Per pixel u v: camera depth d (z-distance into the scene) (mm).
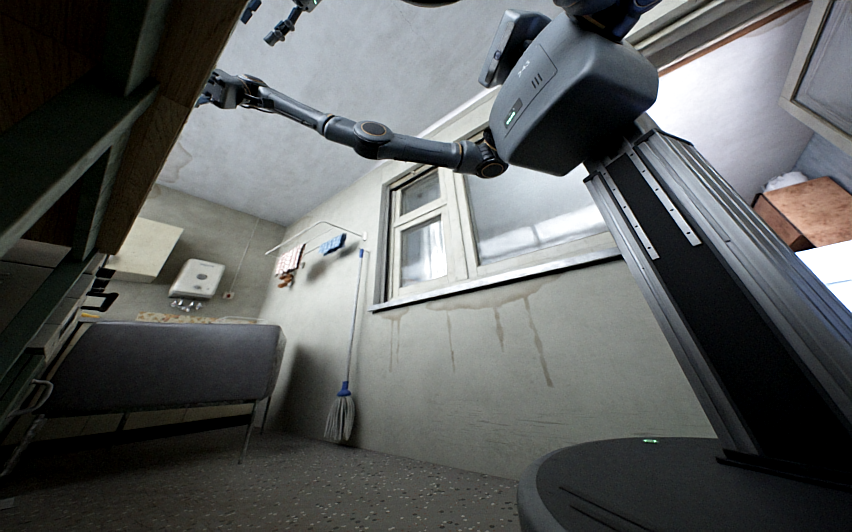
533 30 688
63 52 282
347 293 1840
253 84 621
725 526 213
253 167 2332
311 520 647
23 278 637
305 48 1492
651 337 766
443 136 1907
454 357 1129
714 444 412
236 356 1238
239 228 2868
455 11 1363
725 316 363
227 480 917
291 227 3173
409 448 1086
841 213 2184
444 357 1159
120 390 1045
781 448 304
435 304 1313
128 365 1089
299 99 1769
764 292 334
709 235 393
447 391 1086
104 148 273
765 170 2699
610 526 217
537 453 819
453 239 1540
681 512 235
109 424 1467
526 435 856
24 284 635
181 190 2581
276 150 2165
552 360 897
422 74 1649
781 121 2137
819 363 289
